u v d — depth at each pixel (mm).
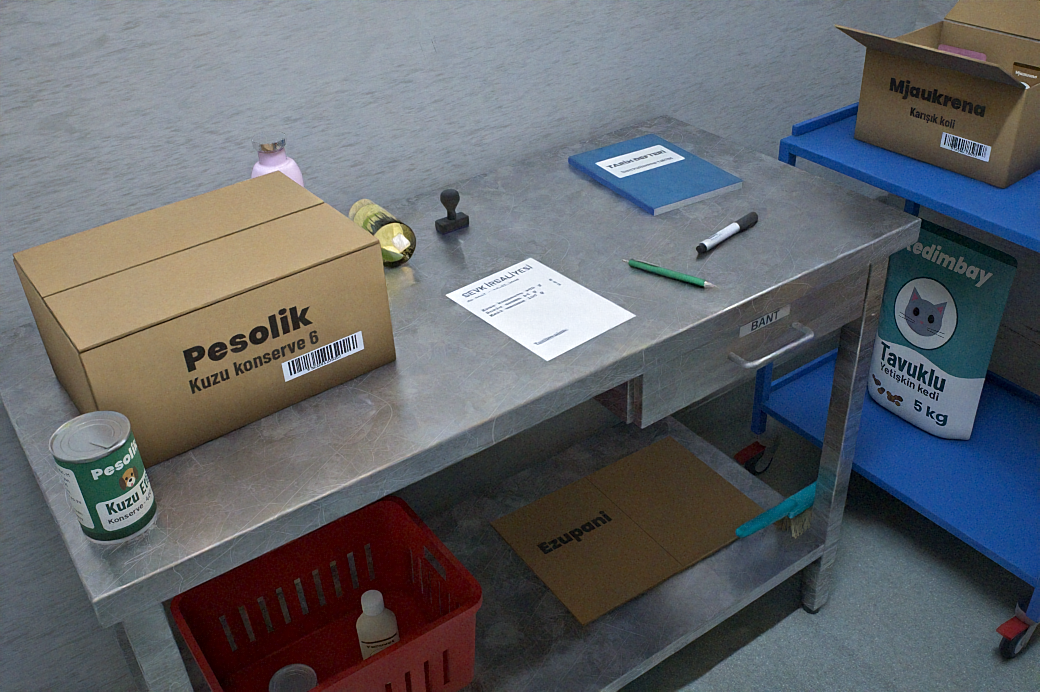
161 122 1323
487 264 1394
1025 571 1725
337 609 1699
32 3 1171
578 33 1660
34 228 1286
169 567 937
